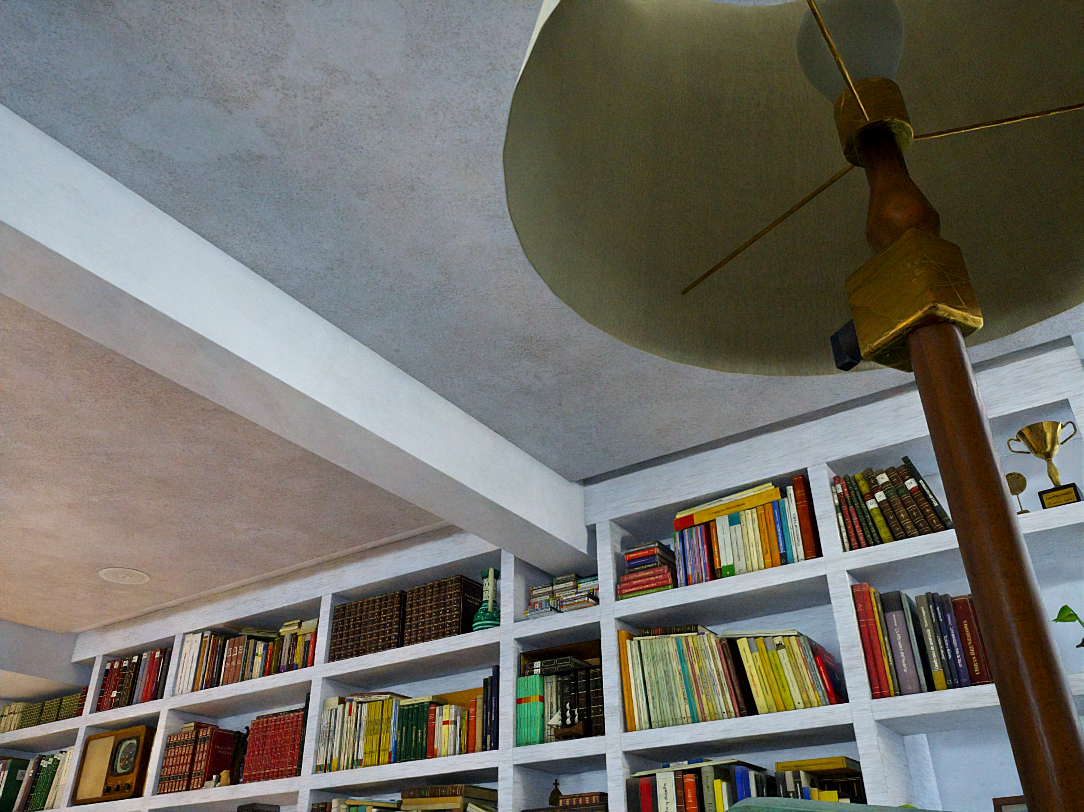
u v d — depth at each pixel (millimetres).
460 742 3560
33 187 1971
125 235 2142
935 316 399
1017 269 598
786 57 723
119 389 2857
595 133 615
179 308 2214
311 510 3685
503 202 2244
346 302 2592
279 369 2442
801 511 3152
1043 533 2702
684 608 3292
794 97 710
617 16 660
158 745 4569
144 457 3263
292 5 1763
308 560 4423
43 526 3798
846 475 3112
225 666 4559
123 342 2275
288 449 3221
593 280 590
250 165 2128
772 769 3136
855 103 457
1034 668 325
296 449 3222
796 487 3201
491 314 2650
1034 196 596
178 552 4071
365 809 3689
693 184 672
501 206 2257
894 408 3103
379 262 2440
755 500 3272
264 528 3842
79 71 1892
